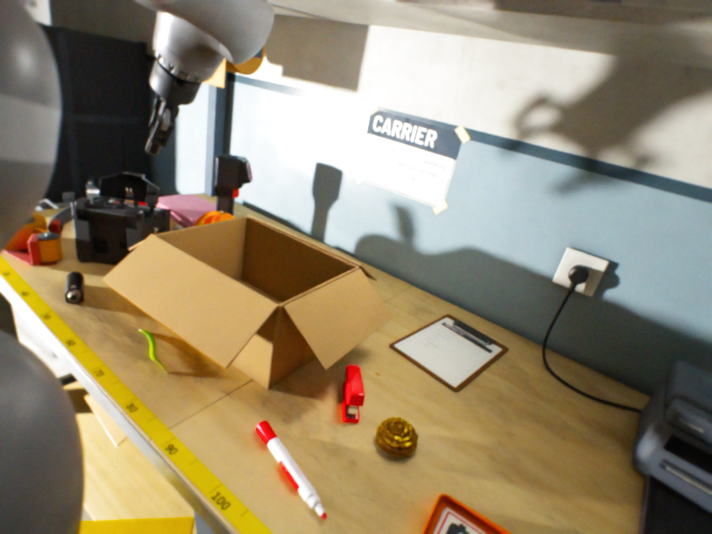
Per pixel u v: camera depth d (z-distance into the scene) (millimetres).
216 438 528
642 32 508
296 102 1179
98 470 1072
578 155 797
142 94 1556
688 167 702
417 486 521
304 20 1093
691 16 447
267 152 1297
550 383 792
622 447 662
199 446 512
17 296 712
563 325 894
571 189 819
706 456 547
